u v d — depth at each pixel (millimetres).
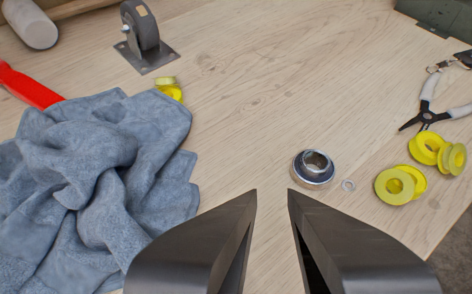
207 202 356
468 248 1234
